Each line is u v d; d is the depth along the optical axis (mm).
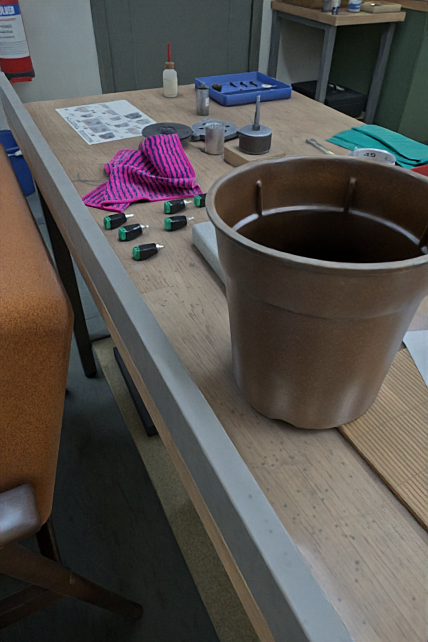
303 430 348
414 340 419
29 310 457
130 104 939
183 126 781
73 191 508
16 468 572
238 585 285
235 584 291
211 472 262
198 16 2473
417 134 2767
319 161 348
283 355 294
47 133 806
